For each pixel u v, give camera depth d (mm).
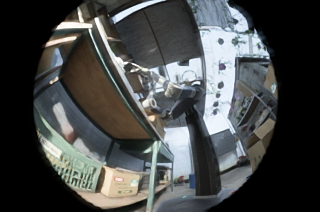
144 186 475
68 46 356
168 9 916
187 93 479
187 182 1428
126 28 1334
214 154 359
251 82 987
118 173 302
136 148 809
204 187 201
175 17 1041
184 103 763
